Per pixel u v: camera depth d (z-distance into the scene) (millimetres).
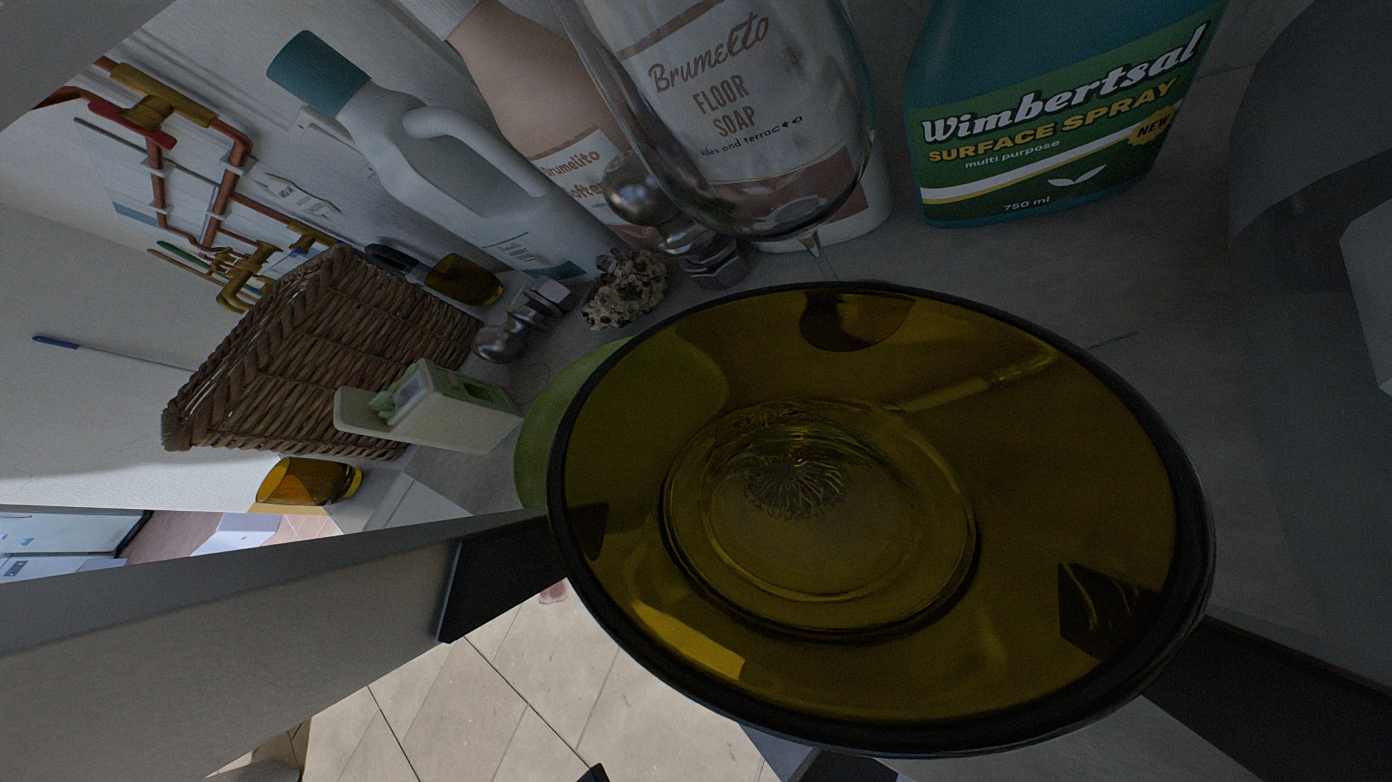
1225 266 179
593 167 288
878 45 251
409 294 519
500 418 392
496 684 1265
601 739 1021
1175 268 188
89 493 1582
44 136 719
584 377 368
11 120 267
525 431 353
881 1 229
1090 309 197
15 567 4728
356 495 550
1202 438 157
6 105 253
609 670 1102
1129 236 204
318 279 438
